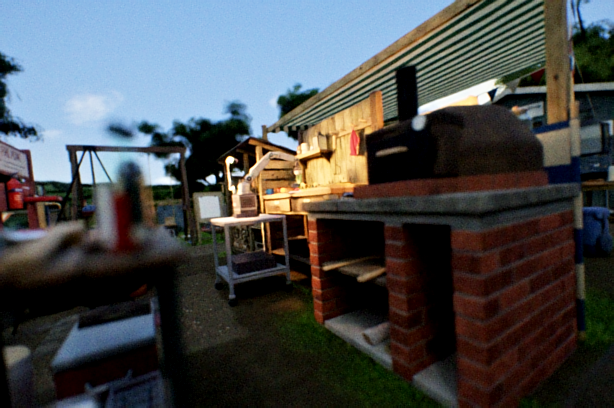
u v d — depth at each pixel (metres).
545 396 1.013
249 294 2.366
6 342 1.786
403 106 1.154
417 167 1.051
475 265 0.852
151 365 0.992
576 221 1.323
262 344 1.526
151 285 2.867
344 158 2.575
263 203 3.076
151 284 2.905
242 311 2.008
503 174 0.995
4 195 2.318
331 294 1.704
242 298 2.280
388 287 1.176
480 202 0.797
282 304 2.086
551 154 1.388
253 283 2.674
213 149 21.794
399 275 1.118
